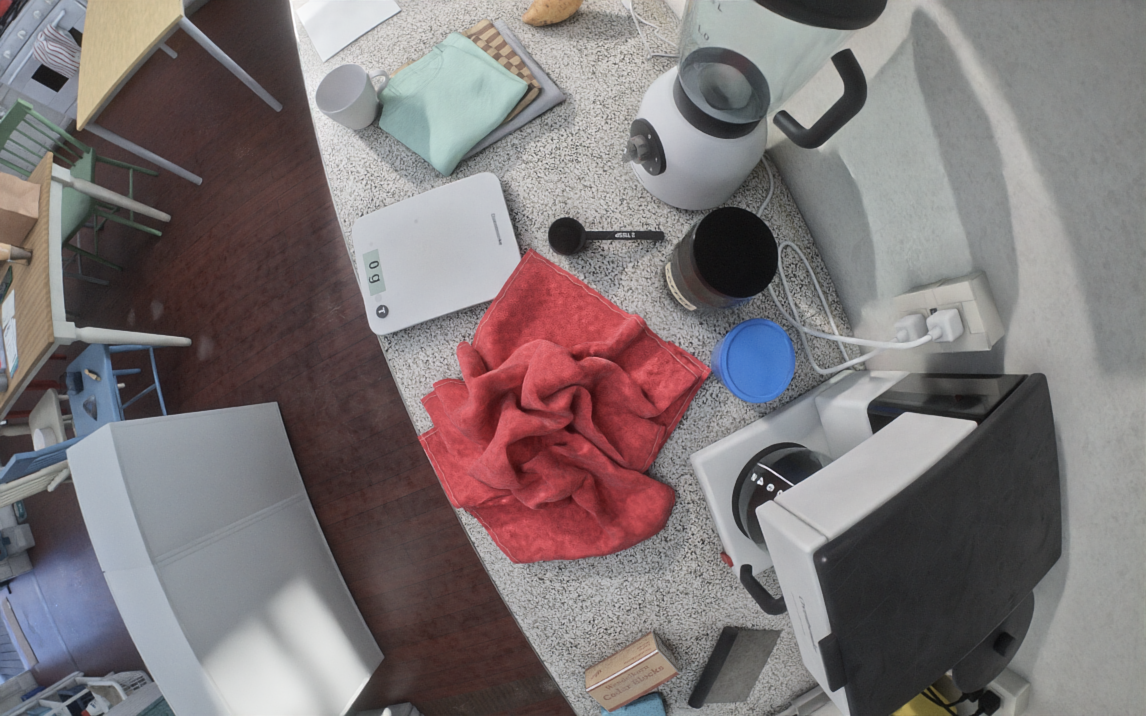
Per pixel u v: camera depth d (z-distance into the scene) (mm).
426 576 1414
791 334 545
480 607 1407
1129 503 153
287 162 1508
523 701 1375
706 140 408
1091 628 178
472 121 537
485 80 536
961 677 221
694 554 529
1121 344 157
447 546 1421
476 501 508
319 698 955
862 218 436
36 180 751
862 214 433
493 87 536
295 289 1476
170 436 880
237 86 1538
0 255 599
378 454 1440
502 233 535
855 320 532
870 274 464
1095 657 163
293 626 1034
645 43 547
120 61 801
